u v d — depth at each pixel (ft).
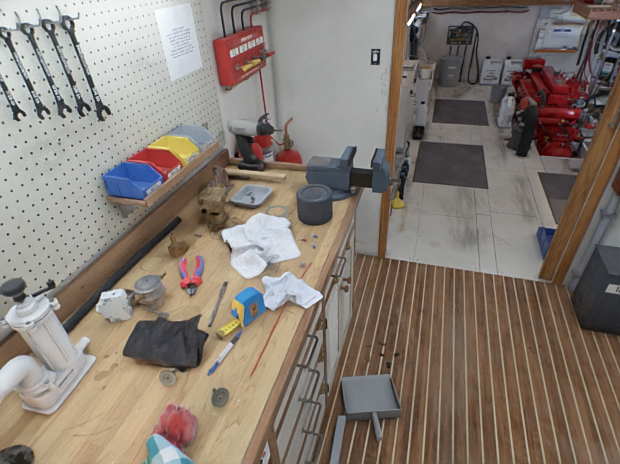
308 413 4.176
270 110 6.869
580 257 7.015
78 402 2.630
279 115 7.162
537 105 13.072
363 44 6.062
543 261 7.416
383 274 7.893
